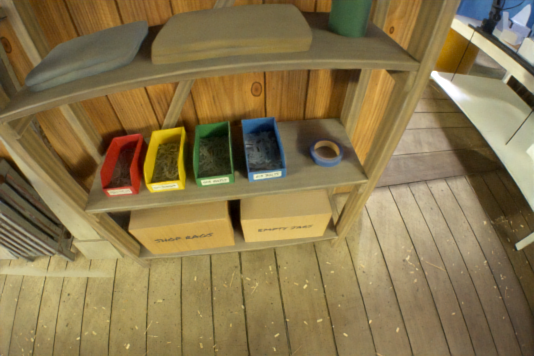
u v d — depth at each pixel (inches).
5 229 30.17
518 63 36.51
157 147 30.15
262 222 35.31
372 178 27.81
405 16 23.59
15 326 33.04
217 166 28.49
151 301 39.35
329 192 46.07
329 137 32.25
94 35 17.55
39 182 29.07
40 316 35.26
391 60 15.93
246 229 36.77
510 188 52.74
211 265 43.81
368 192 30.28
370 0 15.77
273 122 30.90
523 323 32.55
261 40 15.00
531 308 33.96
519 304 35.01
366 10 16.31
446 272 41.19
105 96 27.23
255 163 28.63
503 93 66.36
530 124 56.47
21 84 22.46
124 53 15.11
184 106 30.81
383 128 23.45
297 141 31.80
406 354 33.18
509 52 38.05
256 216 34.76
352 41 17.66
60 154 33.06
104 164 26.35
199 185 27.36
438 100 75.54
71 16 18.82
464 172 56.18
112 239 32.13
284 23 16.59
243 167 29.31
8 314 34.22
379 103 34.30
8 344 30.60
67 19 18.72
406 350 33.58
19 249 36.40
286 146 31.27
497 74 95.19
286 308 39.18
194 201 26.82
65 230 41.36
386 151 24.10
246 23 16.62
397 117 20.70
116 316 37.24
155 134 29.56
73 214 34.41
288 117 34.78
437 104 74.00
